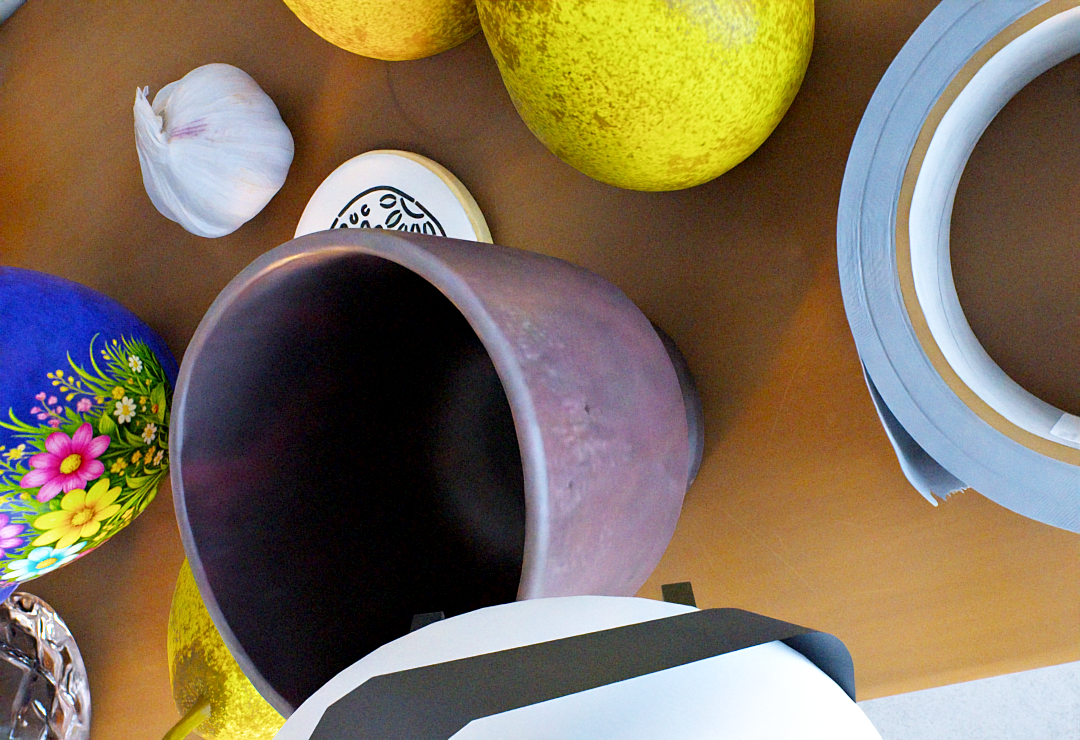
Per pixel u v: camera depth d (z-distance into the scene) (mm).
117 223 414
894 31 266
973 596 267
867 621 281
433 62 335
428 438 292
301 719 113
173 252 400
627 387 225
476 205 329
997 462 219
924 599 273
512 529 287
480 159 330
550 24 224
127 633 430
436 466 292
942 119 219
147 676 425
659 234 302
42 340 336
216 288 390
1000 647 265
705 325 297
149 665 424
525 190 322
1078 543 254
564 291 225
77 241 427
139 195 407
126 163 409
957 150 245
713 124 237
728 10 225
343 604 255
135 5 400
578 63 228
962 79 217
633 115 234
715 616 109
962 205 262
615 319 236
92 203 420
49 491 333
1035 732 1013
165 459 382
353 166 343
